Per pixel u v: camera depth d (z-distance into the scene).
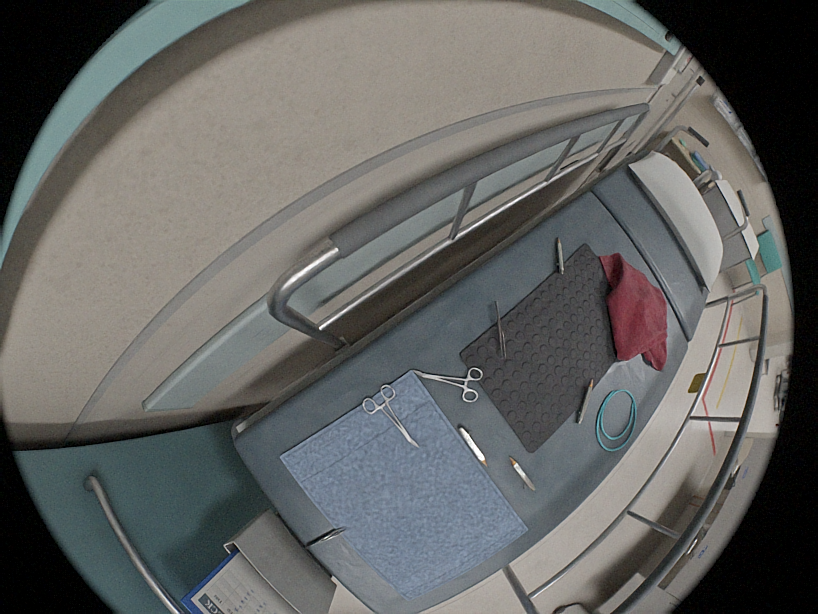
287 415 0.484
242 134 0.170
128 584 0.123
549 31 0.178
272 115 0.172
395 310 1.164
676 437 0.364
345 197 0.339
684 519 0.814
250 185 0.225
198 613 0.146
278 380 0.933
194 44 0.074
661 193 0.531
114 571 0.119
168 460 0.418
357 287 0.660
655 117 0.946
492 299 0.523
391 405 0.481
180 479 0.416
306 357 0.912
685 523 0.775
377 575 0.403
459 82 0.241
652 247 0.549
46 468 0.114
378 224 0.259
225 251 0.276
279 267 0.381
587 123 0.303
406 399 0.483
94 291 0.160
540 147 0.292
